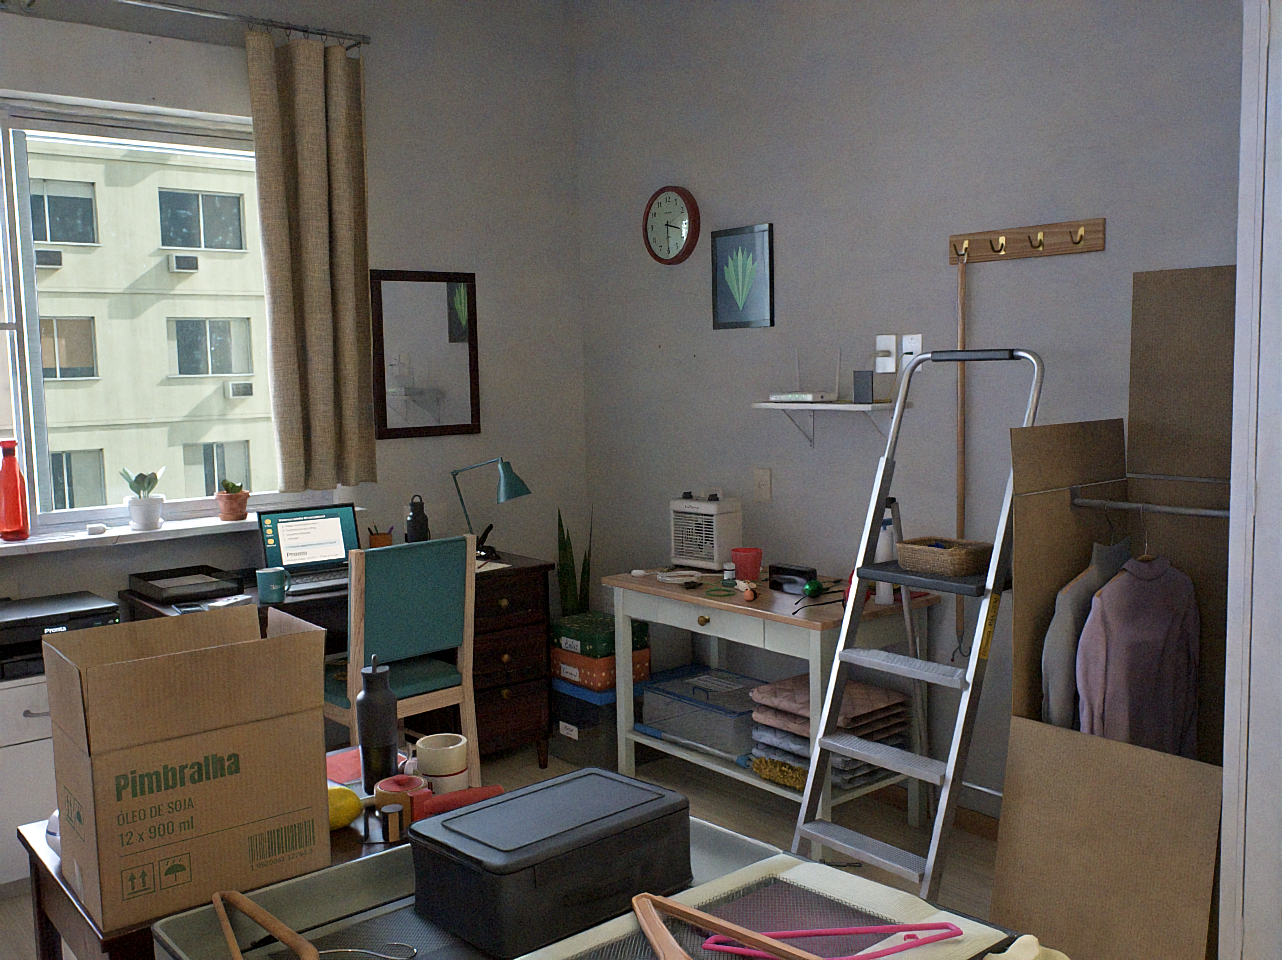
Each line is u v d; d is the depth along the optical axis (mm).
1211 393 2864
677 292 4390
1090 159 3078
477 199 4521
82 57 3509
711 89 4163
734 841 1755
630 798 1679
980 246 3339
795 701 3493
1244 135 2202
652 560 4632
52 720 1793
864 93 3637
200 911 1579
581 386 4890
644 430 4607
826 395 3697
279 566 3792
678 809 1656
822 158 3789
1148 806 2502
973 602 3472
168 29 3764
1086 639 2624
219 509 4009
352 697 3426
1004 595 3387
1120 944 2520
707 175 4214
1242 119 2203
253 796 1758
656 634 4289
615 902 1580
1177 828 2450
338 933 1582
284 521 3833
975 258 3355
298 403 3808
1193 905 2410
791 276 3935
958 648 3478
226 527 3801
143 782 1657
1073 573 2901
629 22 4483
